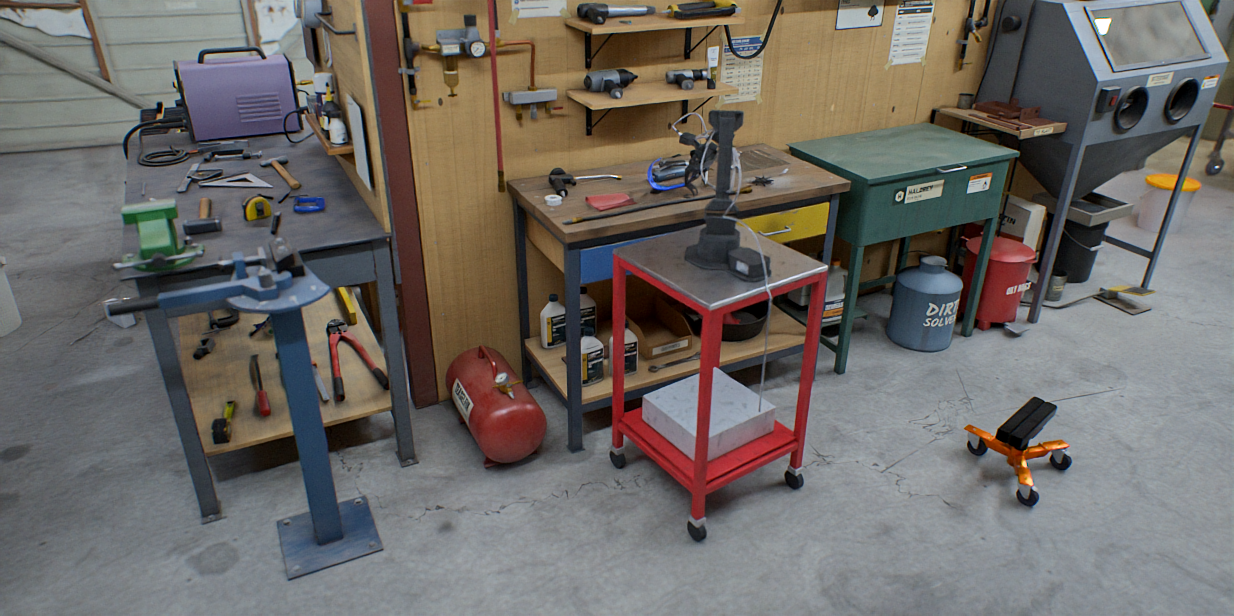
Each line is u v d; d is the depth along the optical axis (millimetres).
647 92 2994
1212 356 3740
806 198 3015
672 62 3163
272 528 2670
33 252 4546
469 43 2685
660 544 2628
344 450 3034
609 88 2899
